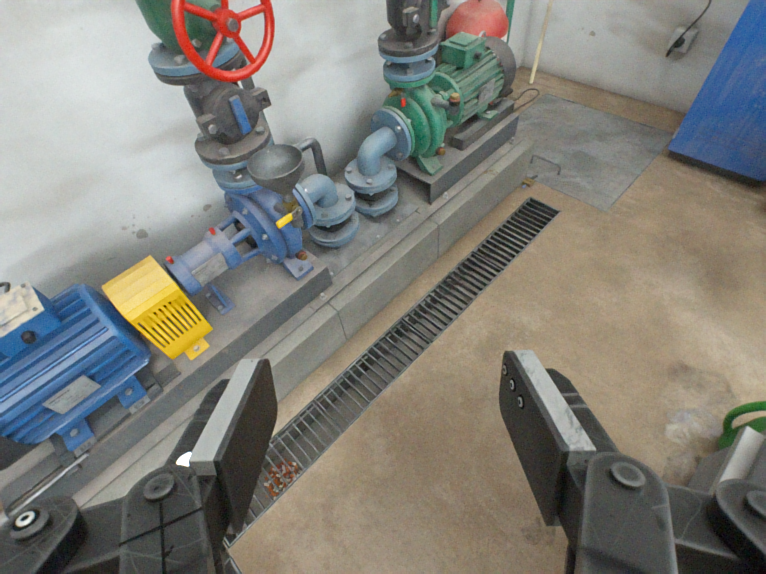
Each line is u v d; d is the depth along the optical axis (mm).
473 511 1071
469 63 1377
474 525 1052
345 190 1332
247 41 1237
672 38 1837
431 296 1517
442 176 1464
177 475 73
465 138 1501
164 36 732
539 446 87
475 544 1027
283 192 889
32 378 826
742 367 1226
